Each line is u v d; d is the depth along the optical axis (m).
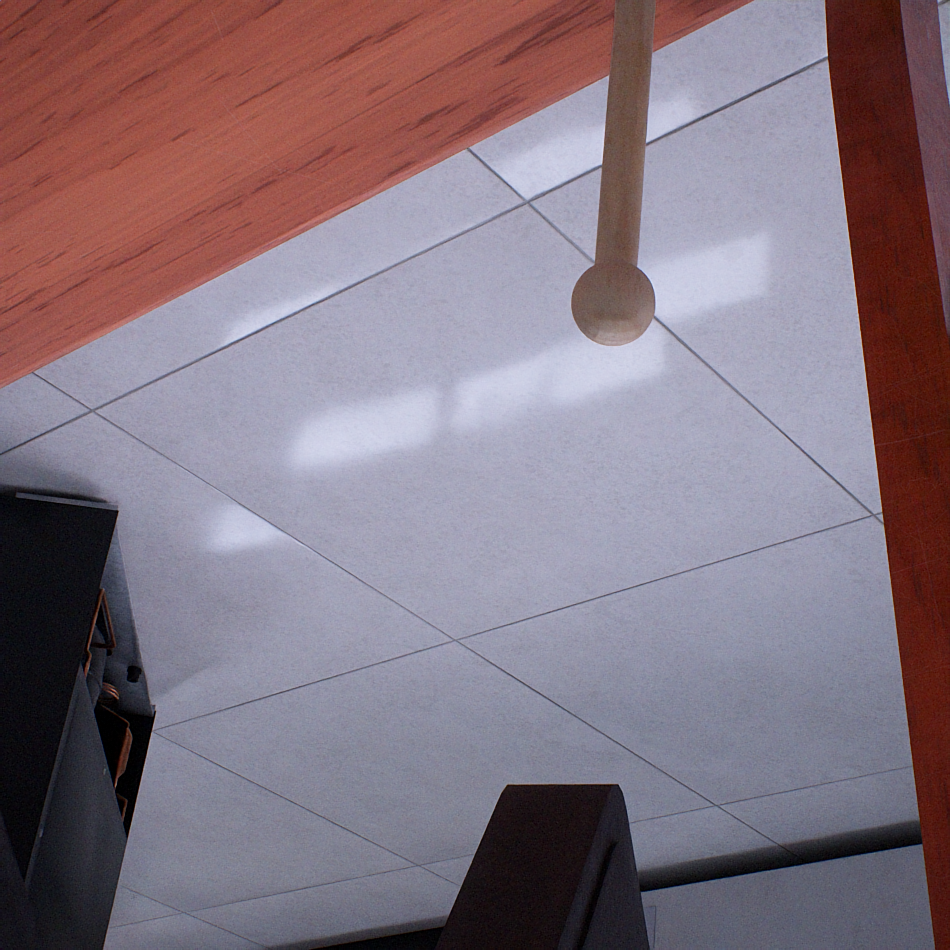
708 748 2.419
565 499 1.910
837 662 2.165
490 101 0.365
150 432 1.883
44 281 0.434
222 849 2.971
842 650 2.137
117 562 2.081
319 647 2.281
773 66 1.348
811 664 2.176
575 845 0.059
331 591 2.147
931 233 0.609
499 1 0.342
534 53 0.353
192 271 0.424
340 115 0.374
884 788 2.470
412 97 0.367
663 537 1.956
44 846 1.822
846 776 2.449
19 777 1.815
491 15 0.345
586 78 0.357
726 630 2.125
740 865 2.781
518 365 1.711
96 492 2.003
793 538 1.931
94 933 2.188
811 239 1.511
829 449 1.777
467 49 0.354
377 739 2.512
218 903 3.218
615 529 1.953
